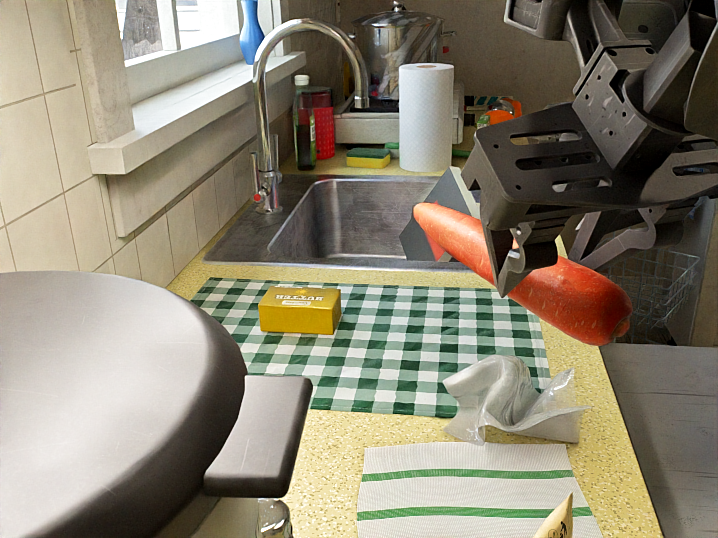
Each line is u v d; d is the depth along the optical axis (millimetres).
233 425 190
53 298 246
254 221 1324
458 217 447
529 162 339
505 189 304
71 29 781
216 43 1450
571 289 389
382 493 631
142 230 973
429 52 1762
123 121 883
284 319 906
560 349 861
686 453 796
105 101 837
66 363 204
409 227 1495
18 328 225
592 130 335
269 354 866
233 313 972
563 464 661
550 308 396
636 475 647
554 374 809
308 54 1968
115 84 860
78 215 808
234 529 194
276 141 1394
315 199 1559
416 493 630
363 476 652
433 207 463
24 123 703
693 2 296
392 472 657
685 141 351
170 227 1067
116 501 154
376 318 948
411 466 664
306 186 1530
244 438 185
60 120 766
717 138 285
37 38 720
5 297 248
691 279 2329
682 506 719
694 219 2319
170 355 208
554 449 682
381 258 1616
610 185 322
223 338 226
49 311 236
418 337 896
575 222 2629
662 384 927
